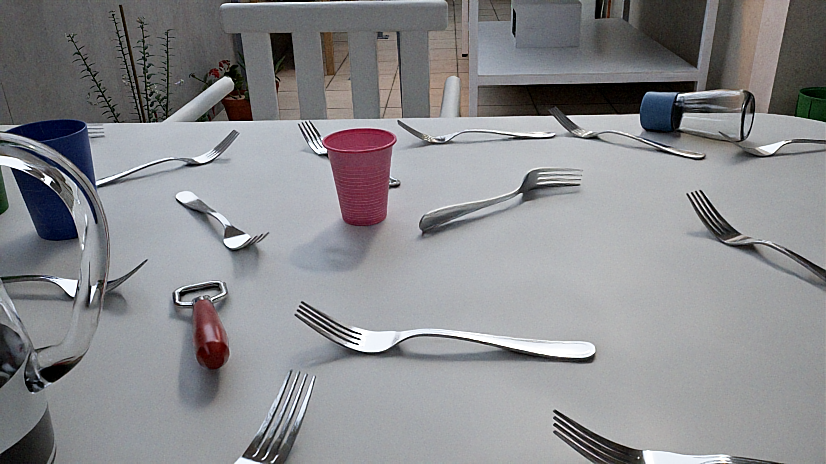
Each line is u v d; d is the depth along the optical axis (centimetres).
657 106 87.0
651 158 80.6
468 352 47.2
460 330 49.6
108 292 56.1
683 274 55.9
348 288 55.5
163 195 74.8
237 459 38.7
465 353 47.1
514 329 49.5
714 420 40.4
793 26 268.3
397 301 53.5
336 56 500.0
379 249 61.6
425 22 139.1
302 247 62.4
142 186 77.4
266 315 52.2
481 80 334.0
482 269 57.7
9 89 194.0
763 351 46.3
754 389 42.8
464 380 44.4
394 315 51.7
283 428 39.4
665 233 62.7
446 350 47.4
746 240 60.0
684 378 43.9
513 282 55.6
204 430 40.9
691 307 51.4
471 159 82.2
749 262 57.4
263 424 39.9
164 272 58.9
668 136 87.7
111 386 45.0
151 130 97.0
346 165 62.7
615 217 66.2
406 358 46.7
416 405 42.4
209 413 42.3
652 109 87.4
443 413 41.6
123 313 53.1
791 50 272.3
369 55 143.8
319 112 150.5
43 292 56.4
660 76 329.8
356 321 51.1
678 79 330.1
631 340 47.8
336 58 493.5
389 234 64.3
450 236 63.5
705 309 51.1
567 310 51.6
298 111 369.5
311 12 140.8
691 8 371.2
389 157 64.1
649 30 449.3
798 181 73.0
